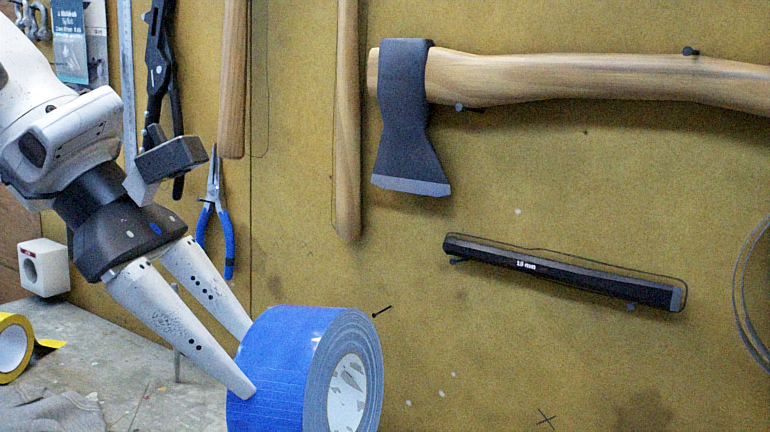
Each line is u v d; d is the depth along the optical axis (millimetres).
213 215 769
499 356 587
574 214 522
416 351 639
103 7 796
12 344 790
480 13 534
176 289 754
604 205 507
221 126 667
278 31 658
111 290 451
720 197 460
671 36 457
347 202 625
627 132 487
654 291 488
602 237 513
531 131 529
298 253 703
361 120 622
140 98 803
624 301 513
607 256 514
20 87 471
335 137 643
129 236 469
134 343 877
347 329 539
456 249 572
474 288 588
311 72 645
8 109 463
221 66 660
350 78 597
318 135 655
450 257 596
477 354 600
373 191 630
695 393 496
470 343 602
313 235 685
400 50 554
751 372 470
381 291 649
